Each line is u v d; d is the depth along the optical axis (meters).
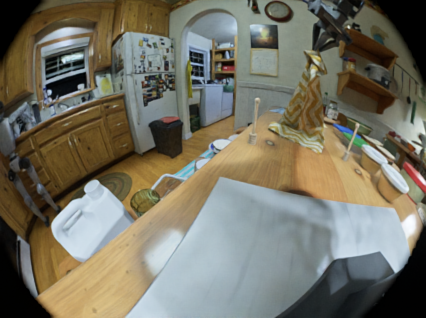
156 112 1.618
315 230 0.083
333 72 0.633
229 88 3.004
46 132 0.536
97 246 0.142
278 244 0.082
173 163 1.522
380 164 0.127
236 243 0.089
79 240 0.124
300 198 0.124
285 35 0.721
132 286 0.055
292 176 0.187
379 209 0.059
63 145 0.751
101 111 1.074
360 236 0.051
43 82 0.487
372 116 0.488
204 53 3.046
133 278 0.063
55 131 0.633
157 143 1.651
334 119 0.564
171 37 1.356
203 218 0.113
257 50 0.959
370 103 0.469
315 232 0.082
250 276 0.062
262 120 0.491
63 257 0.297
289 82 0.959
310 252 0.066
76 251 0.102
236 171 0.205
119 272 0.063
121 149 1.431
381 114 0.372
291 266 0.061
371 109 0.482
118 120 1.287
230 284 0.058
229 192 0.142
